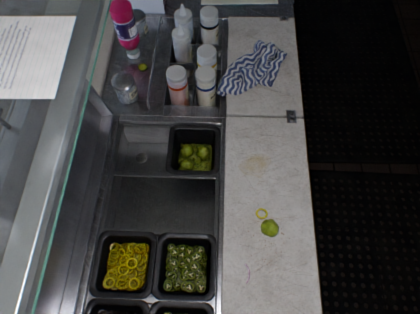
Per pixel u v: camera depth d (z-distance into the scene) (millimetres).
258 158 1076
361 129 2170
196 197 1189
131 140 1279
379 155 2086
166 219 1155
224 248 953
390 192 1978
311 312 877
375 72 2373
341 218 1913
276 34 1312
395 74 2378
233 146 1097
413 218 1908
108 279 969
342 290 1745
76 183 995
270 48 1206
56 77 538
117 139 1149
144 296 926
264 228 956
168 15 1388
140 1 1345
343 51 2462
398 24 2575
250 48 1281
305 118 2212
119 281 973
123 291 1017
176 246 1020
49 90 526
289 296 895
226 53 1294
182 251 1006
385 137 2141
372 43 2493
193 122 1159
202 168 1176
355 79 2348
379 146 2113
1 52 562
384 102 2260
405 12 2647
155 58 1287
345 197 1968
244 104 1169
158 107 1187
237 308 884
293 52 1271
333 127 2179
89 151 1072
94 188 1037
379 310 1701
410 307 1705
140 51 1304
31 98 520
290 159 1073
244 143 1101
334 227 1891
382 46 2479
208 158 1188
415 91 2296
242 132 1119
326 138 2156
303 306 884
